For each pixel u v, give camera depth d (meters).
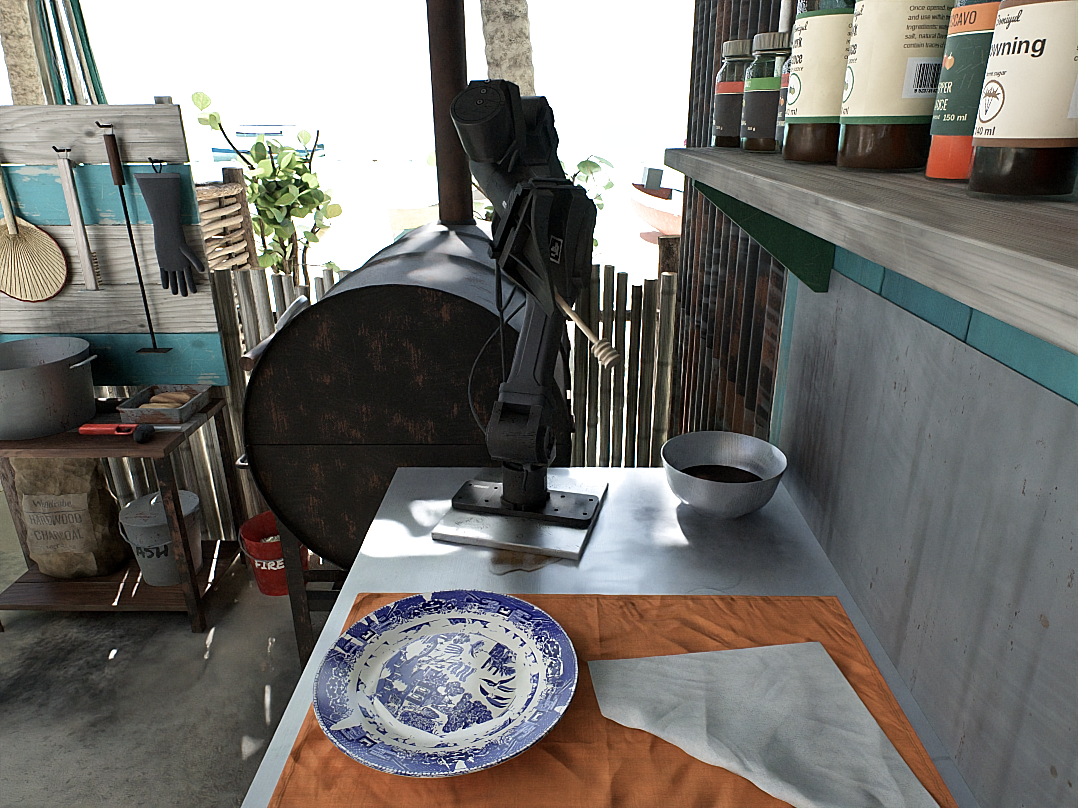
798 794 0.584
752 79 0.759
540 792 0.606
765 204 0.486
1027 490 0.530
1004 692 0.558
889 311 0.750
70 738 1.796
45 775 1.696
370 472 1.325
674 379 2.201
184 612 2.247
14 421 1.962
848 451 0.856
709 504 0.968
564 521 0.982
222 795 1.638
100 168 2.026
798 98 0.589
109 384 2.264
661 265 2.223
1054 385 0.506
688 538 0.968
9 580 2.417
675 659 0.749
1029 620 0.528
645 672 0.732
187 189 2.041
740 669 0.735
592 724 0.673
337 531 1.373
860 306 0.822
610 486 1.106
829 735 0.657
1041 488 0.515
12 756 1.748
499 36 3.105
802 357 1.017
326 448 1.309
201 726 1.825
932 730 0.664
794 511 1.030
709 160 0.681
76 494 2.154
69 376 2.014
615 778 0.618
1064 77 0.313
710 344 1.682
